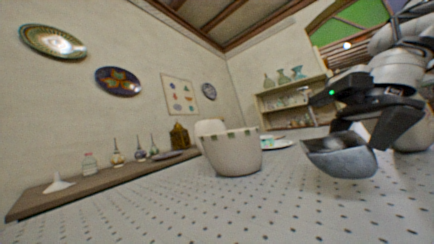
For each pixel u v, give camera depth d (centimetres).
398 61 21.2
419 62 20.3
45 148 65.6
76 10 94.4
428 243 11.9
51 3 84.8
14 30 69.5
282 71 196.2
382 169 26.3
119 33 114.2
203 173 41.1
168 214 22.4
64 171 67.9
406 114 16.4
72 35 84.4
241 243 14.8
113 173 61.9
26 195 47.8
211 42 245.7
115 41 109.3
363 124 35.8
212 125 58.4
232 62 267.2
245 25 235.6
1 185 54.2
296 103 183.7
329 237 13.9
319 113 184.8
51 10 83.7
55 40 79.1
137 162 82.9
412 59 20.6
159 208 24.8
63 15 87.7
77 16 93.7
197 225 18.7
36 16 77.6
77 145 74.3
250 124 249.0
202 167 48.0
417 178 21.6
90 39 95.6
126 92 100.5
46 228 24.0
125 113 98.5
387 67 21.7
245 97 252.9
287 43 205.4
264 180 29.6
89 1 103.2
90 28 97.8
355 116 24.2
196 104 162.7
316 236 14.2
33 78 69.5
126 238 18.3
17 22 71.2
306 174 29.3
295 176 29.2
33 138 63.7
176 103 138.6
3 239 22.6
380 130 17.5
